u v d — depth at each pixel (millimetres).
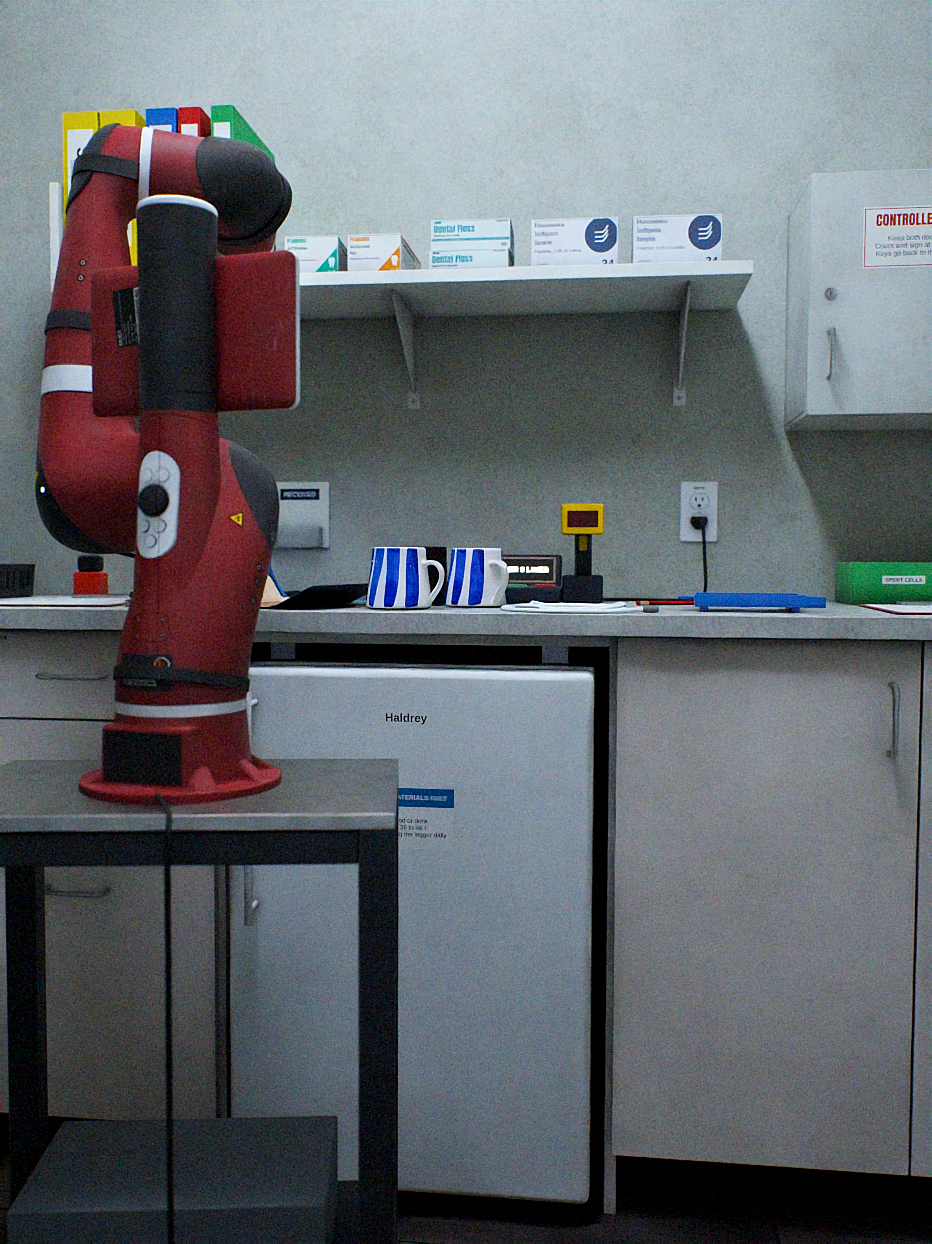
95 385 1230
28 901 1305
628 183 2112
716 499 2114
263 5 2181
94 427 1273
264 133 2194
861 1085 1590
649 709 1601
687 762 1598
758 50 2071
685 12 2084
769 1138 1610
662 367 2121
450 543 2188
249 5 2185
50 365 1289
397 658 1761
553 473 2157
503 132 2136
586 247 1937
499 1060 1619
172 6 2204
